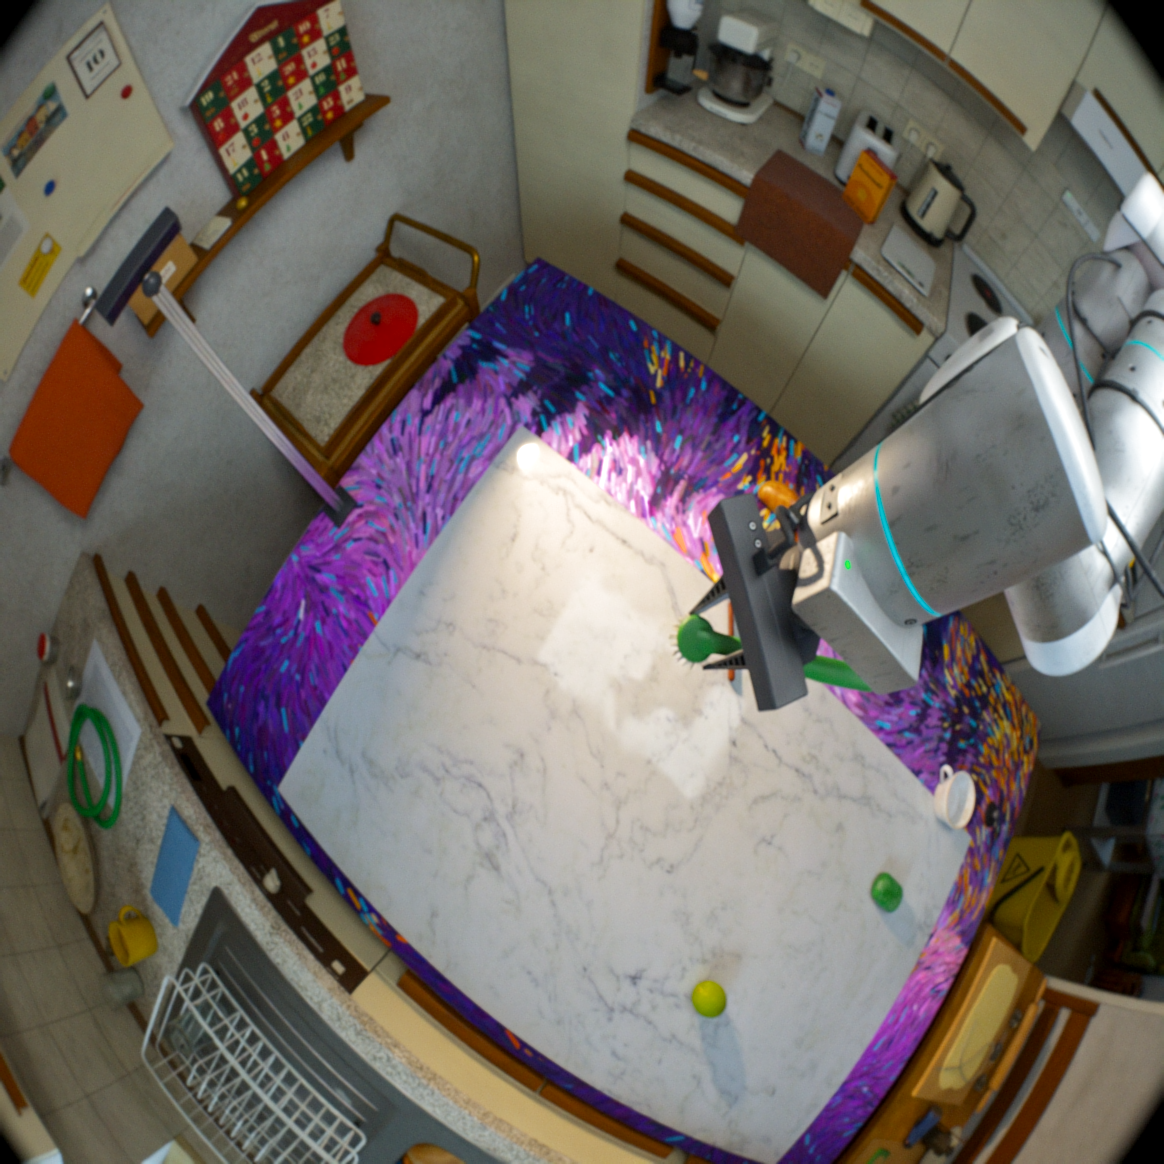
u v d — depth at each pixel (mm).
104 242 429
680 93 920
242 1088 455
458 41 850
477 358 932
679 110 1014
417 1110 481
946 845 695
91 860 491
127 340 613
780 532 354
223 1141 376
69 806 511
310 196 861
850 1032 611
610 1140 602
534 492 859
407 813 729
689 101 1035
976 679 776
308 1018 512
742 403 911
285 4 391
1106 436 147
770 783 741
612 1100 602
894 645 222
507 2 816
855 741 754
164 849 555
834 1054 601
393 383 1053
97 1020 328
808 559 249
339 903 787
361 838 715
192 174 537
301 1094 472
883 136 849
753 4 792
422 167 1108
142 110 321
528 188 1483
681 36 767
